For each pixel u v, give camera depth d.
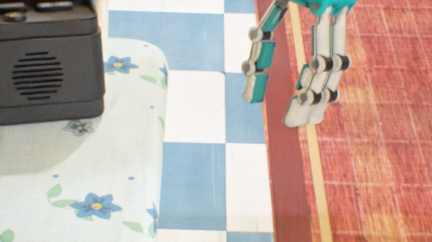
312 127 2.530
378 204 2.298
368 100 2.641
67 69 0.713
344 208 2.283
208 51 2.820
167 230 2.208
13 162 0.691
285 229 2.215
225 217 2.250
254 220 2.244
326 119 2.564
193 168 2.389
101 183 0.676
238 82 2.696
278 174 2.372
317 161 2.418
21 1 0.729
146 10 2.996
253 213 2.264
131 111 0.745
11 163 0.691
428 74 2.754
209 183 2.345
